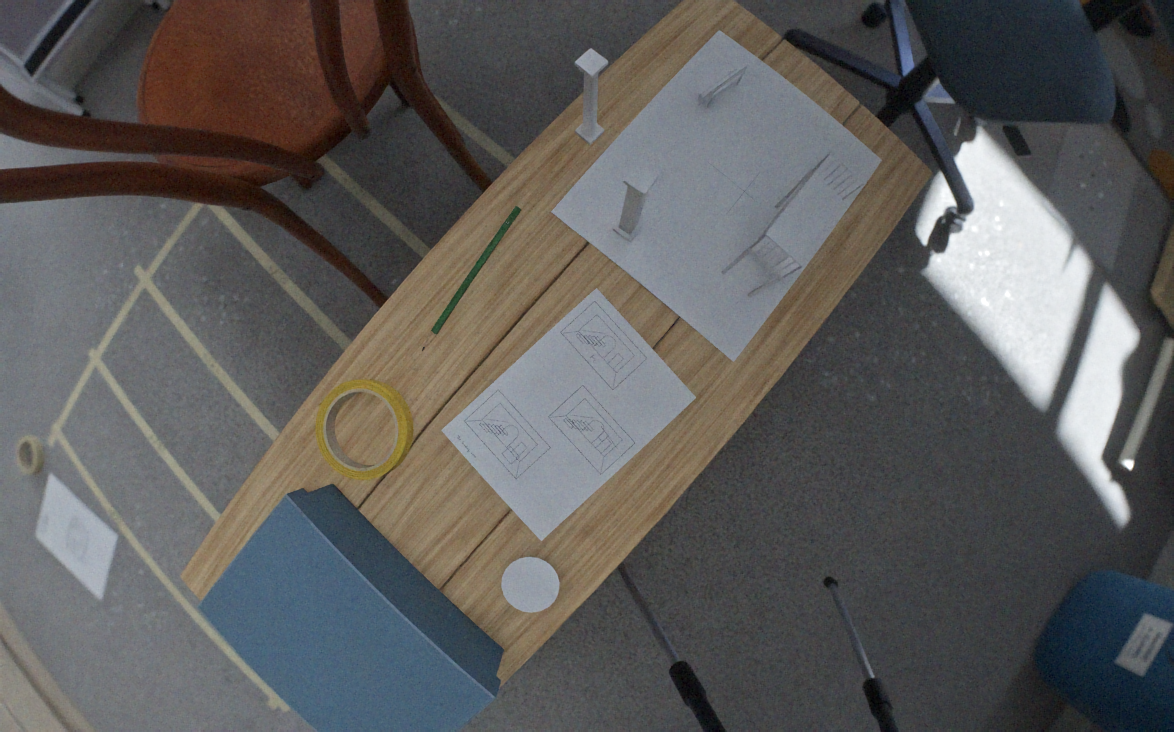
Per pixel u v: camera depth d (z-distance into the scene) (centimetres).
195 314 94.9
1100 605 80.4
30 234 95.9
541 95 96.4
